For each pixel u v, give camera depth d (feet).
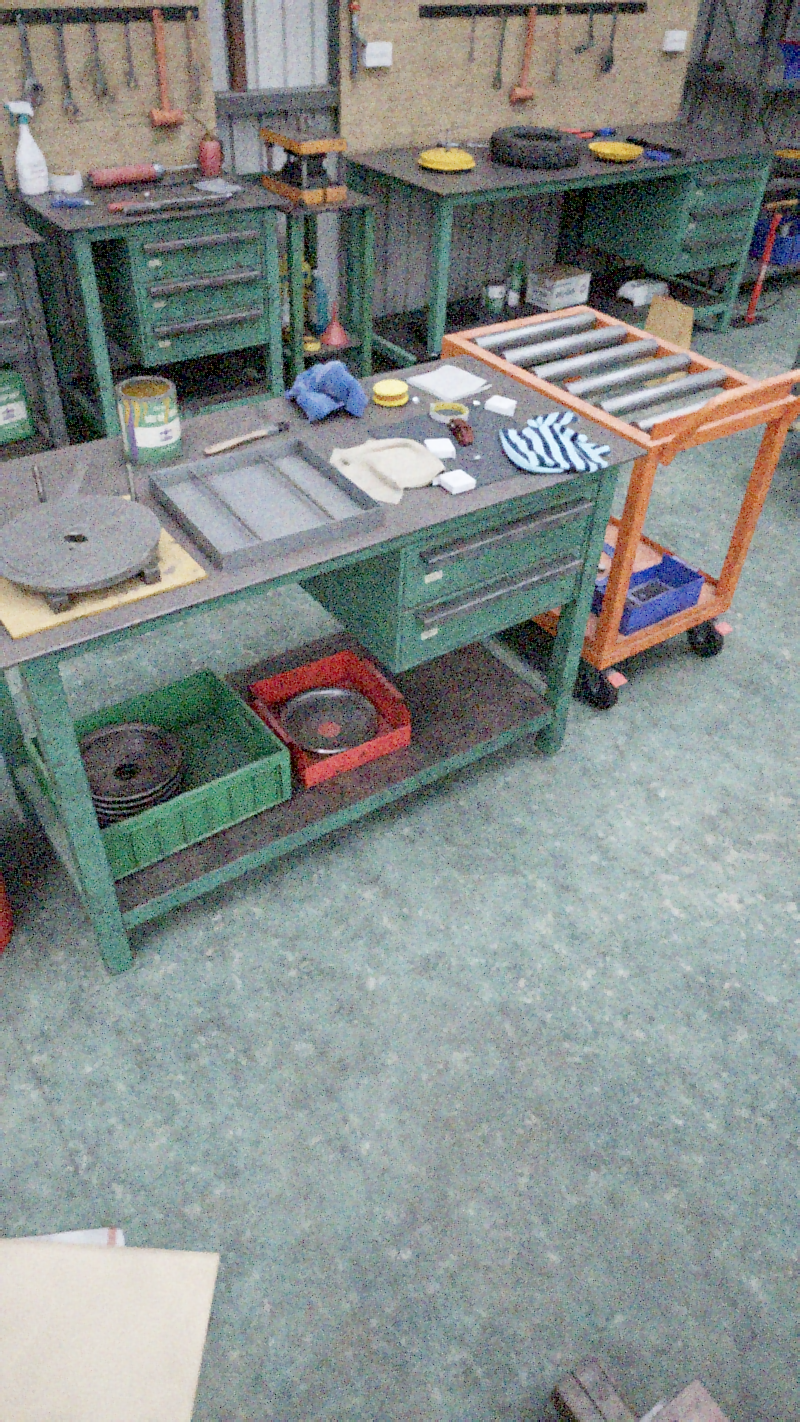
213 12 11.144
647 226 14.537
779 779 7.958
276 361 11.929
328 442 6.166
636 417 13.373
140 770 6.445
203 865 6.298
